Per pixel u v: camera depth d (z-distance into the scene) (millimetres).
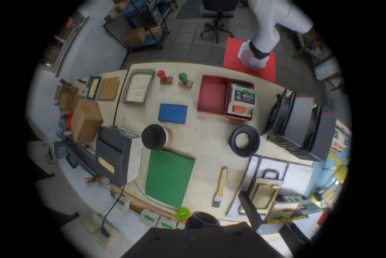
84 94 490
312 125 112
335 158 132
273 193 223
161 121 321
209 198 290
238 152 259
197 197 298
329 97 724
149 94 332
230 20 1100
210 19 1166
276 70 994
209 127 294
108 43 943
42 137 408
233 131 256
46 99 410
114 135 253
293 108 135
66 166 382
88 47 687
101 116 424
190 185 302
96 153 251
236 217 257
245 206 197
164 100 321
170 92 317
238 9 1055
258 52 304
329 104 735
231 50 445
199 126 300
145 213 285
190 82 291
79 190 302
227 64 451
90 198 304
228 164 282
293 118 133
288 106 149
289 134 134
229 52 448
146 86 328
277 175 232
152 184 299
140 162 336
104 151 242
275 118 178
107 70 1164
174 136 313
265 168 247
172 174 286
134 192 344
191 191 301
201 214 95
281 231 95
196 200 298
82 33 497
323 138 88
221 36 1139
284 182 228
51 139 498
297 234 65
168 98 318
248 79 272
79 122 322
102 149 244
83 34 518
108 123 420
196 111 302
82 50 630
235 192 275
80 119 319
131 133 311
